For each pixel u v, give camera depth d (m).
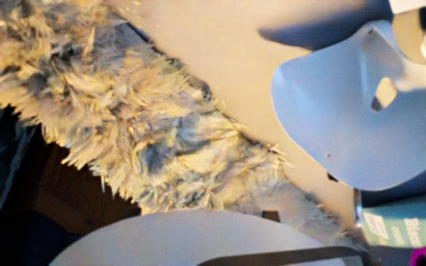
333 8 0.541
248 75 0.618
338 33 0.562
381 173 0.555
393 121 0.561
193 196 0.685
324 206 0.786
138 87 0.602
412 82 0.531
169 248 0.115
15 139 1.521
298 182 0.751
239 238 0.120
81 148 0.605
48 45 0.542
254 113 0.662
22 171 1.600
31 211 1.462
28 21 0.534
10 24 0.510
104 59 0.576
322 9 0.543
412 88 0.536
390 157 0.555
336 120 0.582
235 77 0.622
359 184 0.559
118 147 0.622
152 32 0.588
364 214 0.744
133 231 0.123
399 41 0.561
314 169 0.727
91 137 0.605
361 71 0.564
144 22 0.579
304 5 0.542
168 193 0.674
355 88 0.573
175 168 0.649
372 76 0.555
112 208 1.723
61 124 0.593
